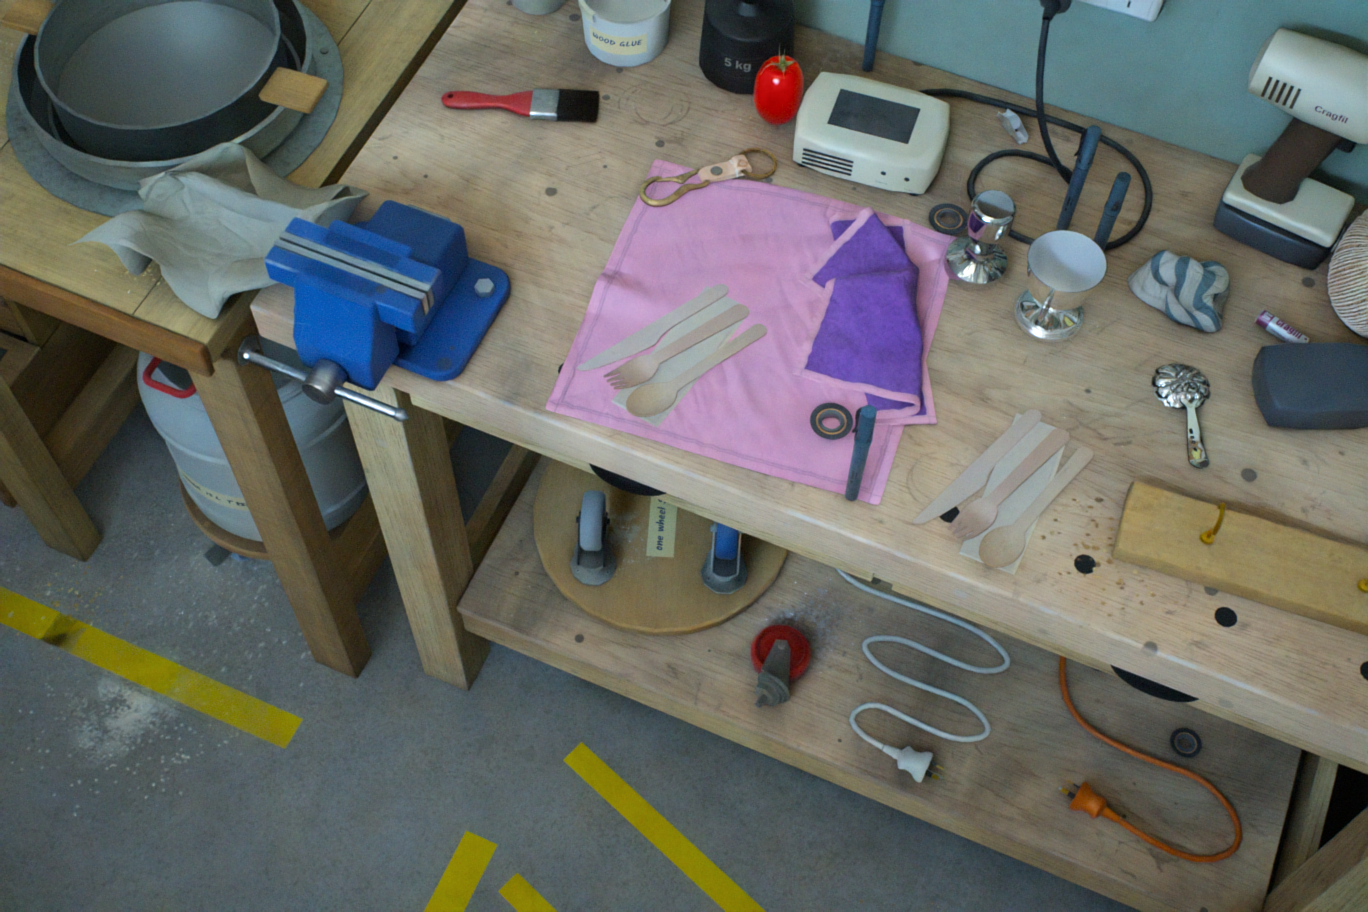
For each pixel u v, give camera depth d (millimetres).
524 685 2268
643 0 1649
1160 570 1354
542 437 1460
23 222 1589
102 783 2189
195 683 2265
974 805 1930
